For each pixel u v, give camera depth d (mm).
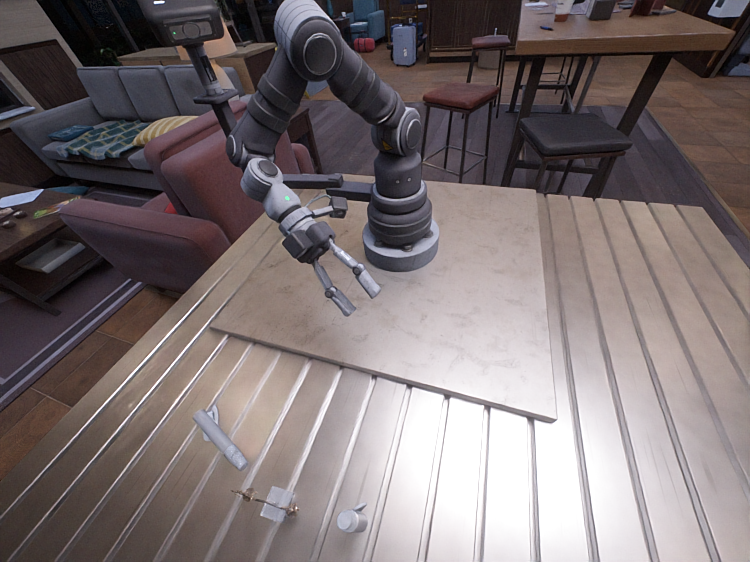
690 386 411
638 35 1174
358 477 367
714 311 491
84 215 1161
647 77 1370
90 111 2568
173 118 2024
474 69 4549
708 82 3328
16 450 1116
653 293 525
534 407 393
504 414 405
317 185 603
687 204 1831
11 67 2297
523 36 1340
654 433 375
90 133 2313
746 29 3337
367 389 446
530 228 652
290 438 405
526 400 400
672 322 491
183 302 600
